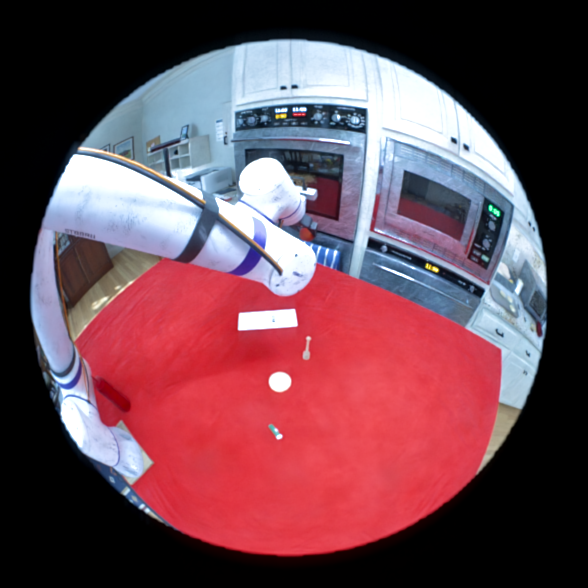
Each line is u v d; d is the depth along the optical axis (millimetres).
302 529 277
